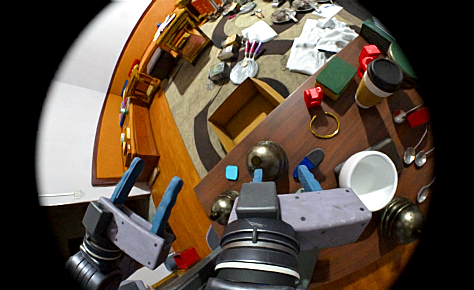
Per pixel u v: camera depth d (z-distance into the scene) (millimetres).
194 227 1231
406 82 69
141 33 1503
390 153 130
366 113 164
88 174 1109
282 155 226
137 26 1319
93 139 1399
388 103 130
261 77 855
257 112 870
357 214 63
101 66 1483
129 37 1411
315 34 568
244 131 924
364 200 147
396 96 115
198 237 1200
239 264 53
